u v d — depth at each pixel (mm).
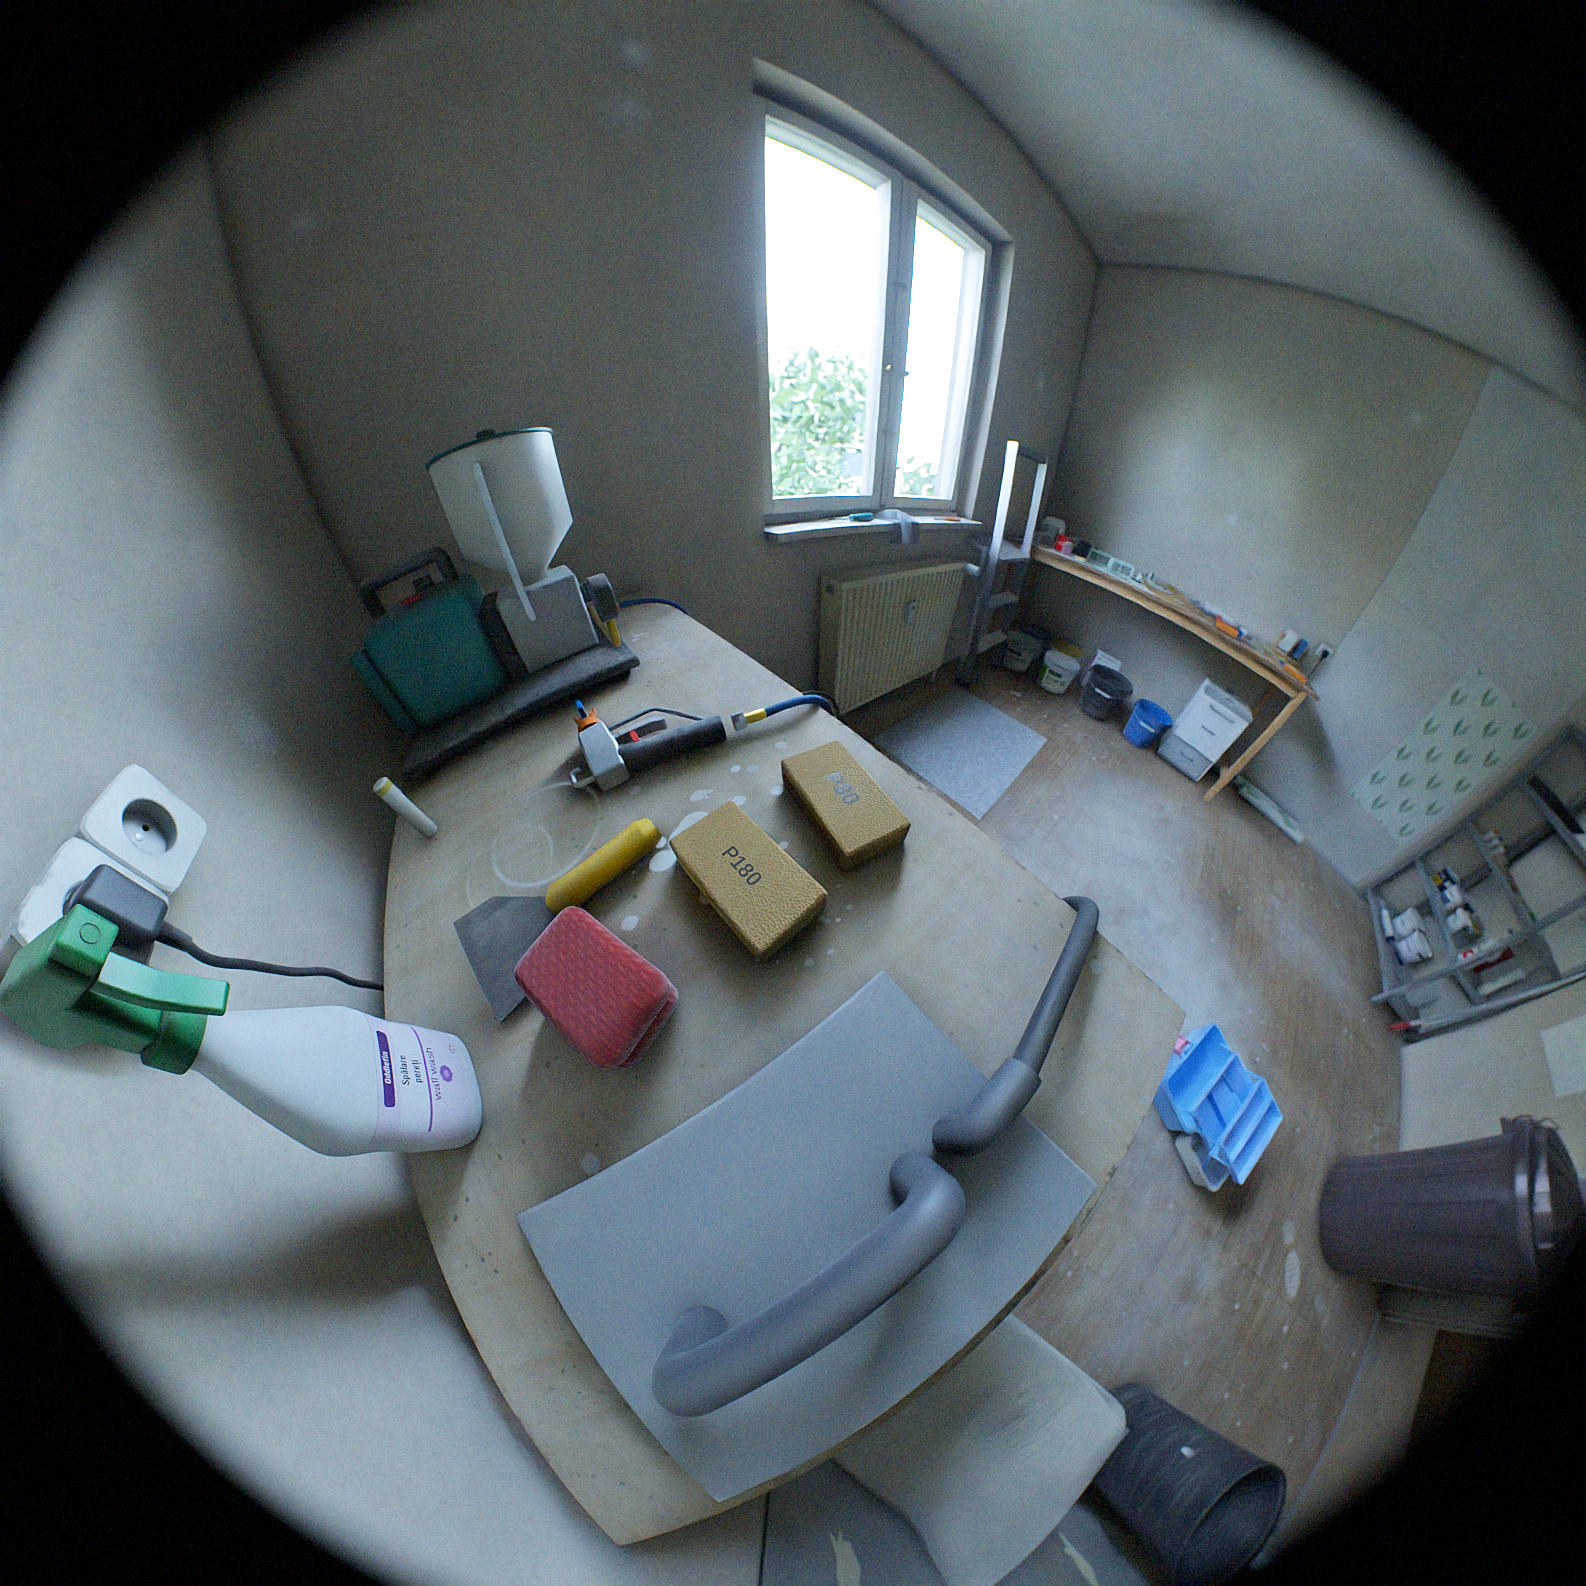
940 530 1325
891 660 1487
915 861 290
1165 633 1521
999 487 1351
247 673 133
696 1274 90
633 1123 159
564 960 177
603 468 558
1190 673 1492
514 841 294
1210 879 1057
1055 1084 169
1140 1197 429
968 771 1470
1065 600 1949
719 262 336
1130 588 1275
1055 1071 175
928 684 1927
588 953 181
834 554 1103
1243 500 828
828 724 409
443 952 214
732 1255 99
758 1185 126
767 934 221
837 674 1318
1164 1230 344
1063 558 1444
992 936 244
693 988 221
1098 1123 146
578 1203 107
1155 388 826
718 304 411
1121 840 1216
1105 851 1185
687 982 223
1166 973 842
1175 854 1154
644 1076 179
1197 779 1421
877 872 284
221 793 96
